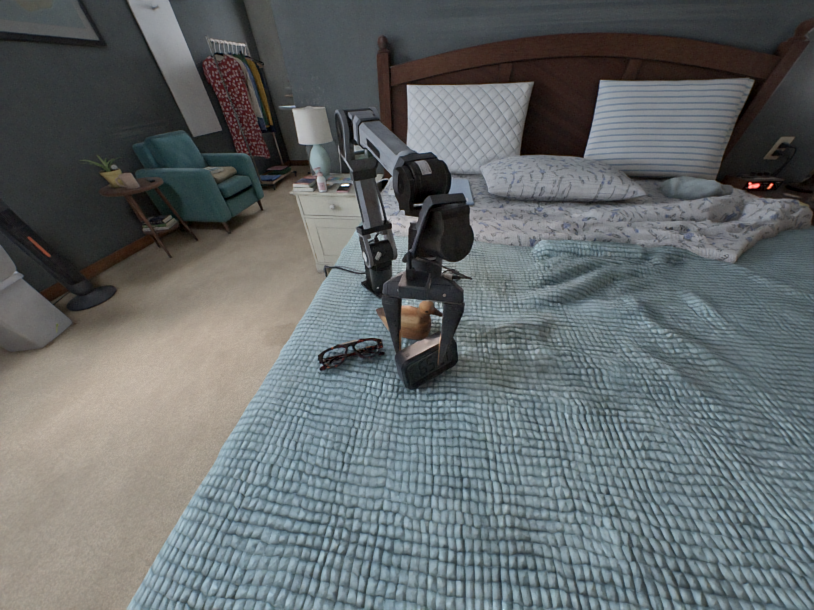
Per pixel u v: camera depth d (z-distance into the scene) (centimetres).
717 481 38.1
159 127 239.6
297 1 128.6
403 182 35.3
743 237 87.8
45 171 171.3
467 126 135.2
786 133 134.8
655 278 74.7
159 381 127.4
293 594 30.7
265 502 37.8
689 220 98.4
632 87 122.2
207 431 108.4
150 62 227.3
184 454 101.7
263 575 32.0
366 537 34.6
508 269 81.8
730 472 38.9
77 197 188.2
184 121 262.4
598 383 50.7
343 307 70.2
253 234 249.5
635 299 67.5
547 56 124.5
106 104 200.0
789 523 34.0
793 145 137.6
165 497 91.0
